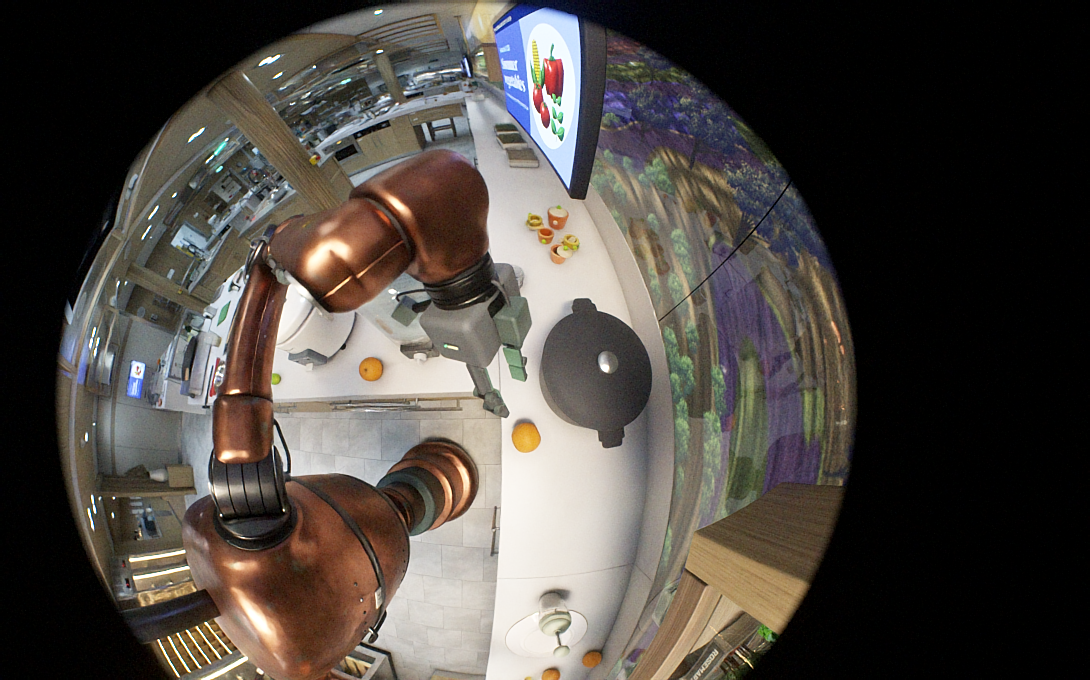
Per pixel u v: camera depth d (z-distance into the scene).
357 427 1.665
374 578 0.301
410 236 0.108
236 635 0.096
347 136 1.658
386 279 0.122
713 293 0.203
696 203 0.148
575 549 0.475
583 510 0.490
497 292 0.183
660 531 0.351
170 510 2.628
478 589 1.300
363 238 0.094
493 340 0.201
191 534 0.131
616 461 0.492
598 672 0.287
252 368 0.222
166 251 1.814
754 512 0.067
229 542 0.145
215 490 0.150
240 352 0.209
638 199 0.313
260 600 0.125
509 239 0.648
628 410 0.387
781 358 0.079
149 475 1.330
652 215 0.293
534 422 0.552
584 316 0.433
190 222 2.214
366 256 0.100
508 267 0.189
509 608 0.474
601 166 0.387
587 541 0.472
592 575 0.446
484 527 1.378
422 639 1.275
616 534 0.456
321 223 0.087
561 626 0.323
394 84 1.500
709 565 0.071
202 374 0.953
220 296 1.140
